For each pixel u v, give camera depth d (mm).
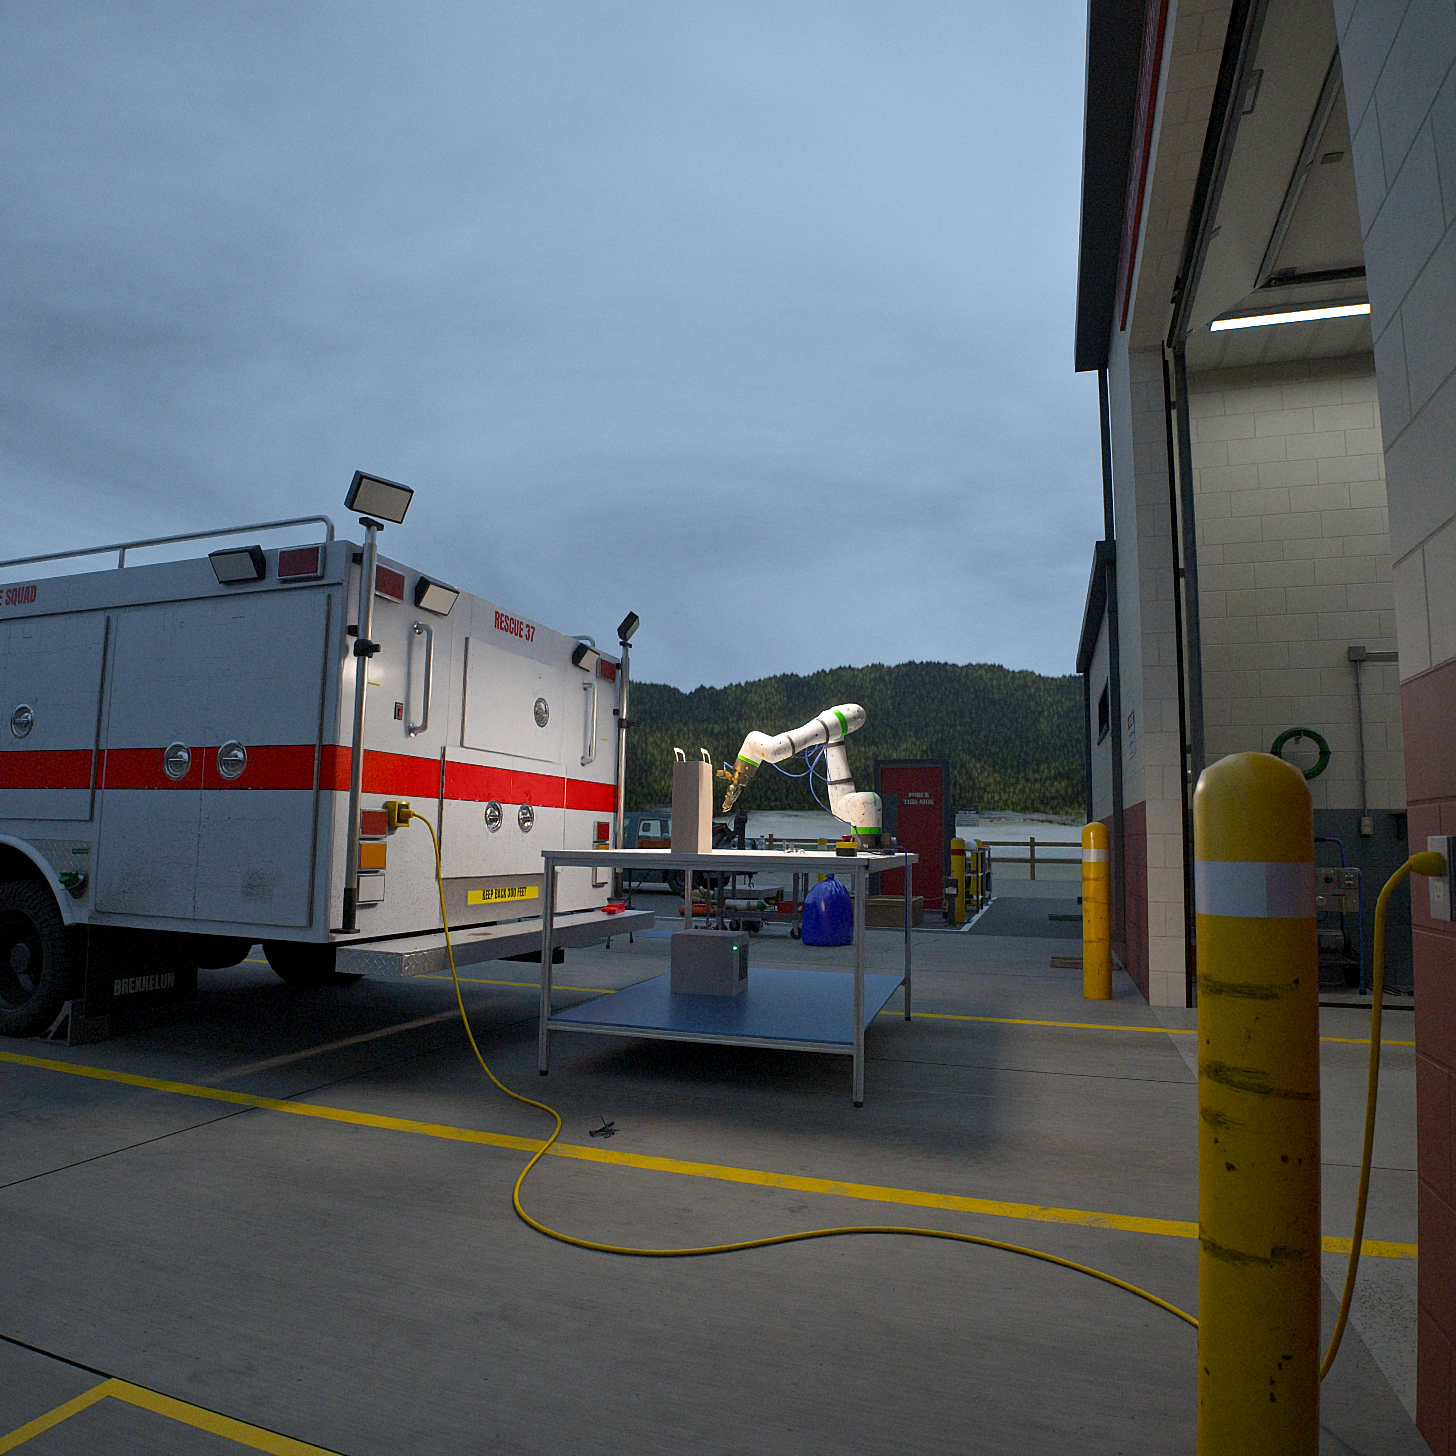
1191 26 3452
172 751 3689
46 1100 3081
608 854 3679
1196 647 5663
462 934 3975
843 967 7057
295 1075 3561
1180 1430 1437
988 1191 2504
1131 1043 4413
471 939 3792
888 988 4592
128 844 3704
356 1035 4314
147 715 3739
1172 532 5684
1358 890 5913
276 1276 1919
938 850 13258
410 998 5340
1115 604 7393
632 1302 1866
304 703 3470
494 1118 3097
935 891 13214
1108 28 4370
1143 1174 2629
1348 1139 2918
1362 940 5877
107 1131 2797
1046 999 5680
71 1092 3192
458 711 4176
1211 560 6932
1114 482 7296
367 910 3583
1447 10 1214
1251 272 5422
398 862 3765
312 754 3433
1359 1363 1613
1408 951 6255
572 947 7998
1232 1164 1324
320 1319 1751
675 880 15828
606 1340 1716
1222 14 3387
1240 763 1390
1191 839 5866
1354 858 6425
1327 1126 3062
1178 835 5501
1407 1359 1618
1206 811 1408
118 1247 2010
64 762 3878
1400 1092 3477
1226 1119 1338
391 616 3748
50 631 3993
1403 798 6360
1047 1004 5501
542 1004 3708
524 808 4701
